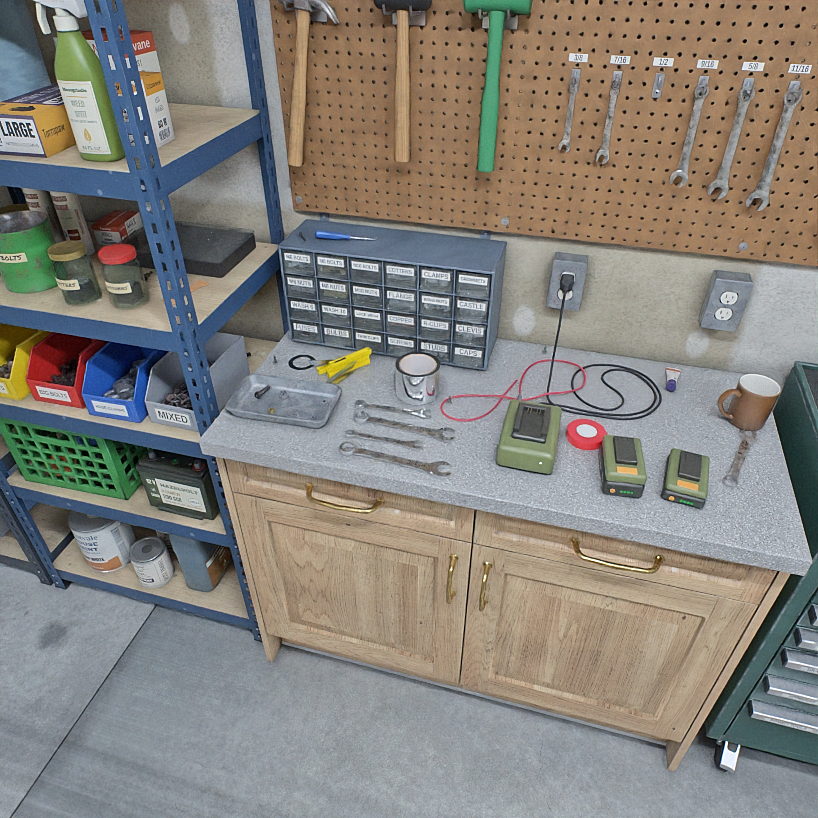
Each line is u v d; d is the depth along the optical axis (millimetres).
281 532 1510
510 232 1438
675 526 1137
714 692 1422
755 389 1358
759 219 1282
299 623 1746
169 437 1497
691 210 1307
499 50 1182
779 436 1444
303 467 1283
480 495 1197
